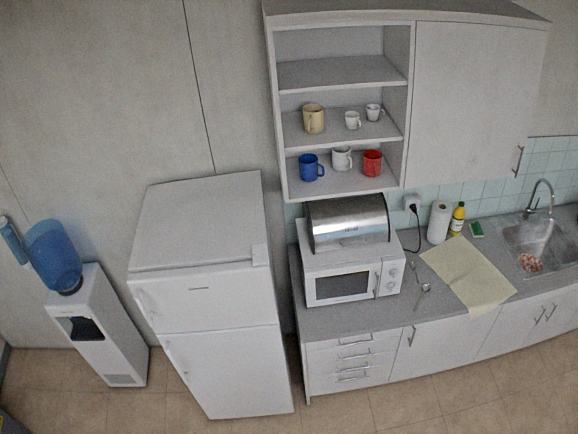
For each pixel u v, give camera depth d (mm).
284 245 2318
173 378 2669
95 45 1458
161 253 1557
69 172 1841
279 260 2393
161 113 1716
